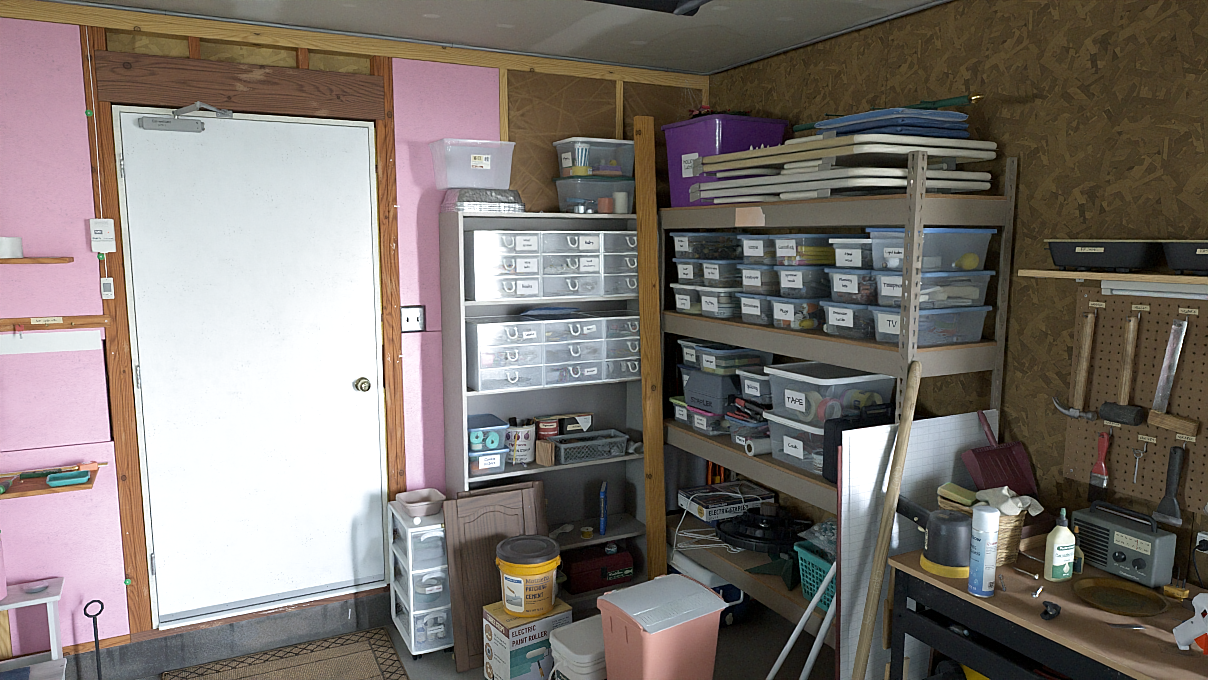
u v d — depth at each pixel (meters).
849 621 2.502
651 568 3.826
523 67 3.738
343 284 3.482
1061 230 2.573
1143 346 2.351
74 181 2.993
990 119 2.773
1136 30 2.337
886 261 2.696
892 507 2.448
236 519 3.395
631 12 3.046
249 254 3.296
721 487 3.959
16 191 2.916
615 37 3.429
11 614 3.065
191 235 3.191
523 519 3.524
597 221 3.996
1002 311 2.721
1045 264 2.628
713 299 3.511
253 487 3.411
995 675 2.110
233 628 3.442
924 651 2.672
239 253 3.278
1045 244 2.624
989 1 2.749
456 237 3.413
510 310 3.840
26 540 3.059
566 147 3.735
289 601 3.518
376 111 3.460
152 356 3.178
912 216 2.488
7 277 2.934
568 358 3.653
